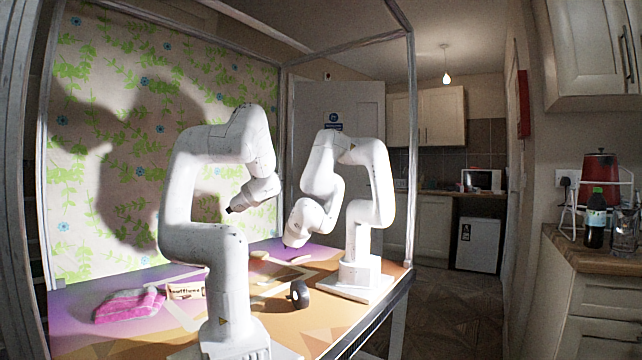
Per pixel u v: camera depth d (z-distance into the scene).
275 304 0.704
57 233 0.630
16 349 0.127
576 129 0.951
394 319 1.015
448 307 1.896
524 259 1.180
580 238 0.742
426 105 3.042
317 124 2.475
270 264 1.024
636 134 0.789
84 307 0.543
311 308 0.689
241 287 0.416
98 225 0.740
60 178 0.642
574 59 0.731
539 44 0.992
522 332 1.064
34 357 0.136
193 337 0.513
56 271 0.617
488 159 2.896
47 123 0.603
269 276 0.904
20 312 0.138
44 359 0.142
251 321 0.466
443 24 1.924
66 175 0.657
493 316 1.679
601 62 0.678
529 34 1.048
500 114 2.798
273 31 1.072
